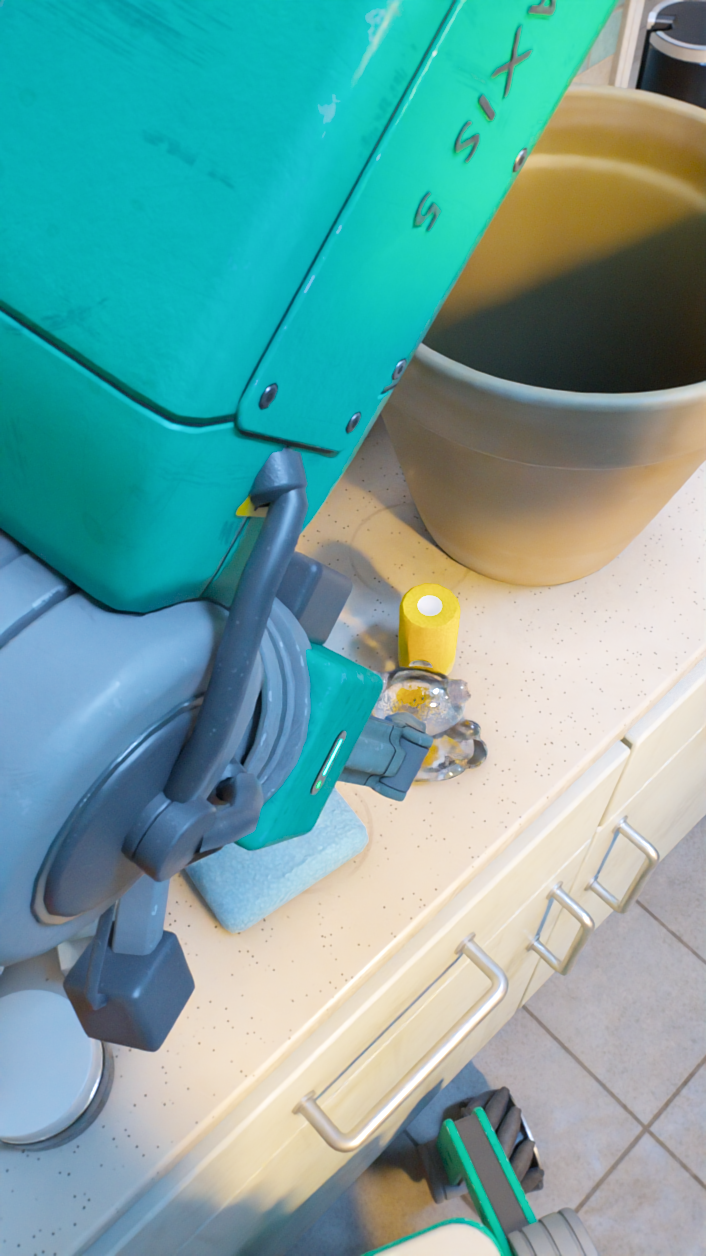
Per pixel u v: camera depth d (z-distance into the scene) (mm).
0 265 144
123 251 137
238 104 130
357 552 690
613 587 674
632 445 491
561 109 600
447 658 620
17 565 165
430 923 580
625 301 665
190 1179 517
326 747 280
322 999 542
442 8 131
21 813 151
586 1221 1173
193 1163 519
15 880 158
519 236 653
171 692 165
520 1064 1259
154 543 153
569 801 617
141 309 137
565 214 643
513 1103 1154
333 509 709
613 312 673
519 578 660
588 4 162
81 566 160
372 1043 639
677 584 675
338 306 152
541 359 711
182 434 142
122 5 135
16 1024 495
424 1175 1163
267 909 551
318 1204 998
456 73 141
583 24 165
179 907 567
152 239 136
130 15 134
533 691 635
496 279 669
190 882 575
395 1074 802
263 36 129
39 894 167
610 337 684
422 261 167
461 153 156
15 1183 499
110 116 136
